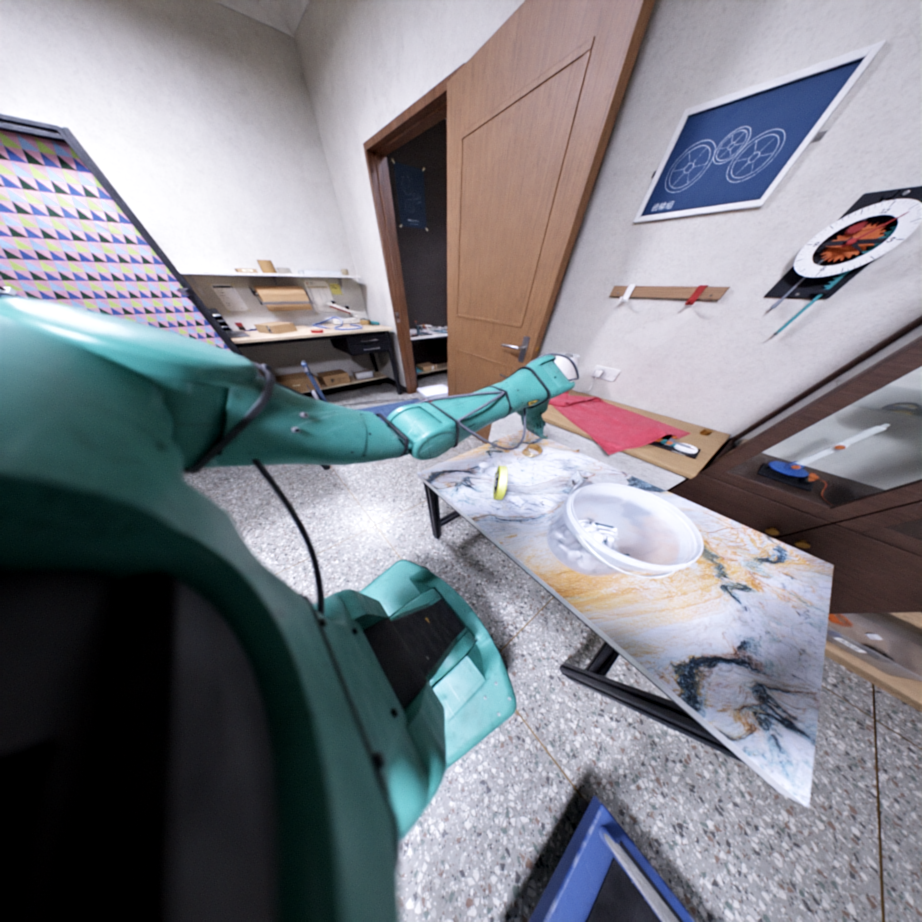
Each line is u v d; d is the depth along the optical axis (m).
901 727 0.723
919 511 0.503
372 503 1.436
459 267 1.283
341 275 2.006
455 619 0.633
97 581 0.061
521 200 0.869
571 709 0.746
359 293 2.347
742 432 0.842
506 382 0.403
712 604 0.431
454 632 0.585
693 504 0.629
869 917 0.504
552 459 0.785
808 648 0.380
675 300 0.813
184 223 1.533
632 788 0.630
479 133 0.882
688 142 0.631
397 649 0.311
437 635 0.489
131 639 0.057
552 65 0.646
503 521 0.577
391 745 0.137
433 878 0.532
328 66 1.269
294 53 1.354
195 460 0.159
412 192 2.049
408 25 0.928
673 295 0.800
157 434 0.087
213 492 1.497
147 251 1.178
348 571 1.096
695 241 0.715
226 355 0.158
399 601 0.705
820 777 0.647
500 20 0.753
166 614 0.061
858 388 0.476
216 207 1.558
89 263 1.111
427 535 1.257
